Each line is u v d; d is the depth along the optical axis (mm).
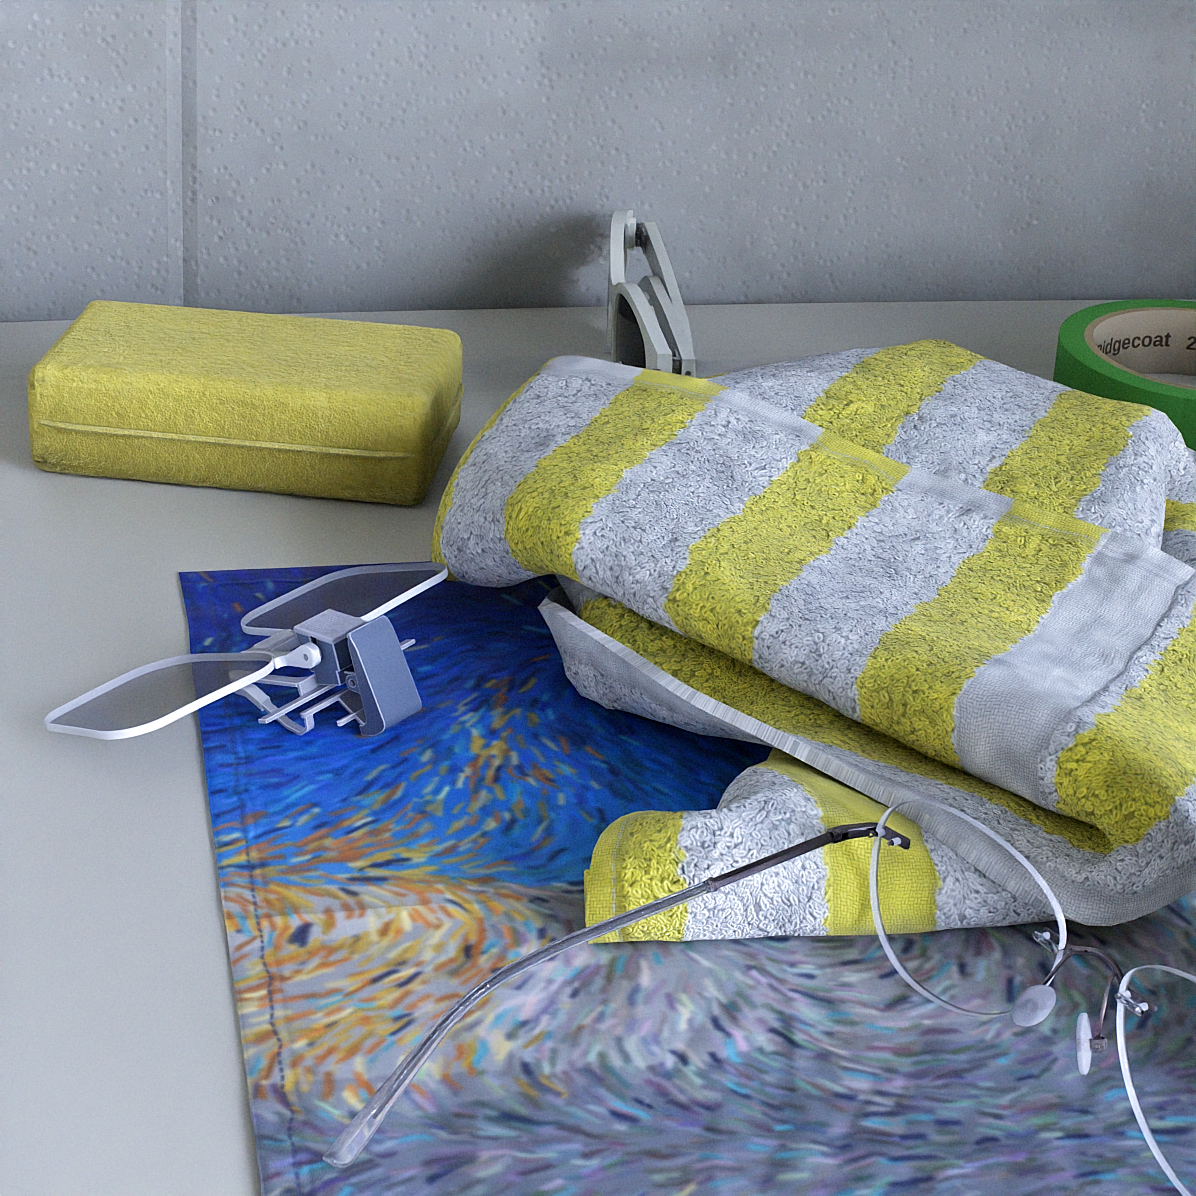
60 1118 508
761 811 568
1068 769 584
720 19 912
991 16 931
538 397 734
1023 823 591
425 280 934
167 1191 490
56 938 565
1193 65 955
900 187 954
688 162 934
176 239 910
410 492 772
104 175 893
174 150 895
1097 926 589
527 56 904
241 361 779
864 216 956
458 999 551
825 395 733
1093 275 986
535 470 693
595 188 931
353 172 911
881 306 959
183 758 638
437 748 647
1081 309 970
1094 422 726
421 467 769
